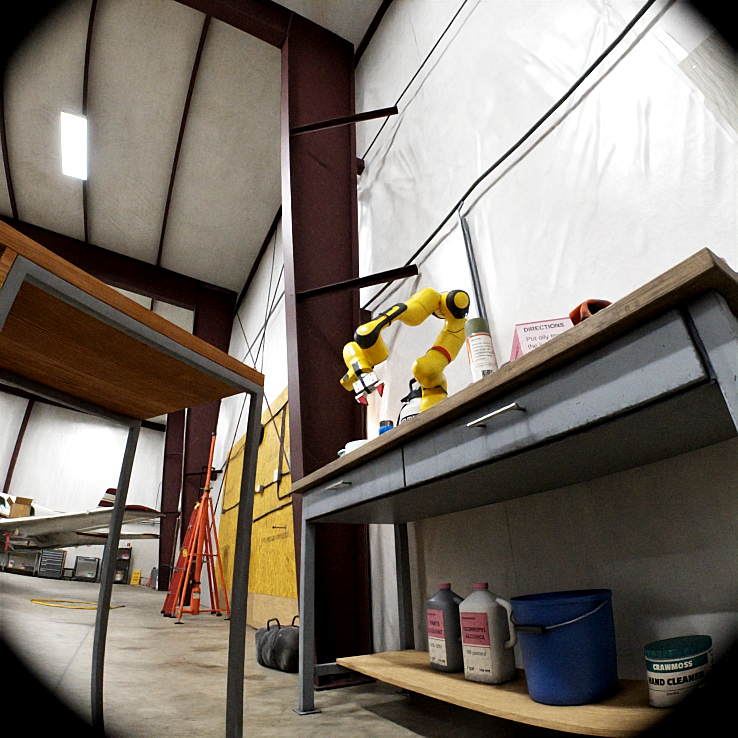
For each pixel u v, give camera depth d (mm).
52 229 7944
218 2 4004
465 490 1208
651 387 625
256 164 6695
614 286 1372
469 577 1668
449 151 2608
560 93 1787
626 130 1424
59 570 12950
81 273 642
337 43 5011
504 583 1504
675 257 1192
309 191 3410
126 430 17010
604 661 864
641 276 1286
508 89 2152
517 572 1466
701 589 928
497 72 2280
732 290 583
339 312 2978
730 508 923
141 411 1120
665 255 1223
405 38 3814
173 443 13039
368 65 4738
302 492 1882
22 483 14157
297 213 3222
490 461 953
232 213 7598
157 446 17387
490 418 877
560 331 1013
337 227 3380
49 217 7651
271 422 4816
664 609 996
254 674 2037
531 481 1134
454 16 2806
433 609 1416
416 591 1941
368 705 1519
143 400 1051
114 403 1064
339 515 1610
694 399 612
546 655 902
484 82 2381
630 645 1044
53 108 5684
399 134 3429
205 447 7801
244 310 9117
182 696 1563
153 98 5666
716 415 698
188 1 3974
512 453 896
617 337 702
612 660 877
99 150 6412
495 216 2027
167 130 6143
